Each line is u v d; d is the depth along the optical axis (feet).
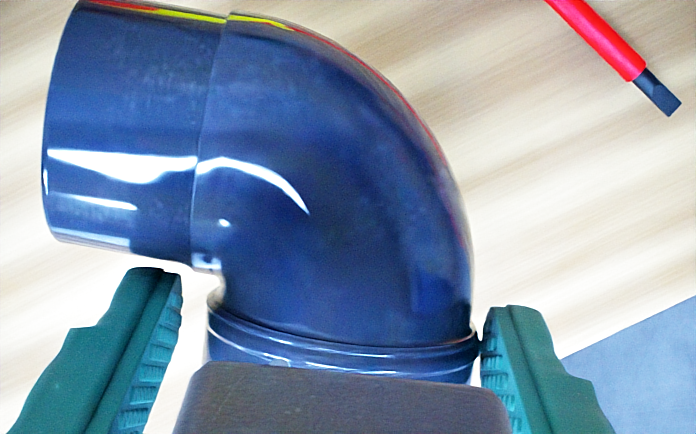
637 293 1.052
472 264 0.690
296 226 0.625
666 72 1.017
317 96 0.620
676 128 1.026
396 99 0.658
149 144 0.614
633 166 1.031
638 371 3.764
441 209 0.653
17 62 1.002
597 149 1.028
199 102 0.614
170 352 0.680
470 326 0.708
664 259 1.047
